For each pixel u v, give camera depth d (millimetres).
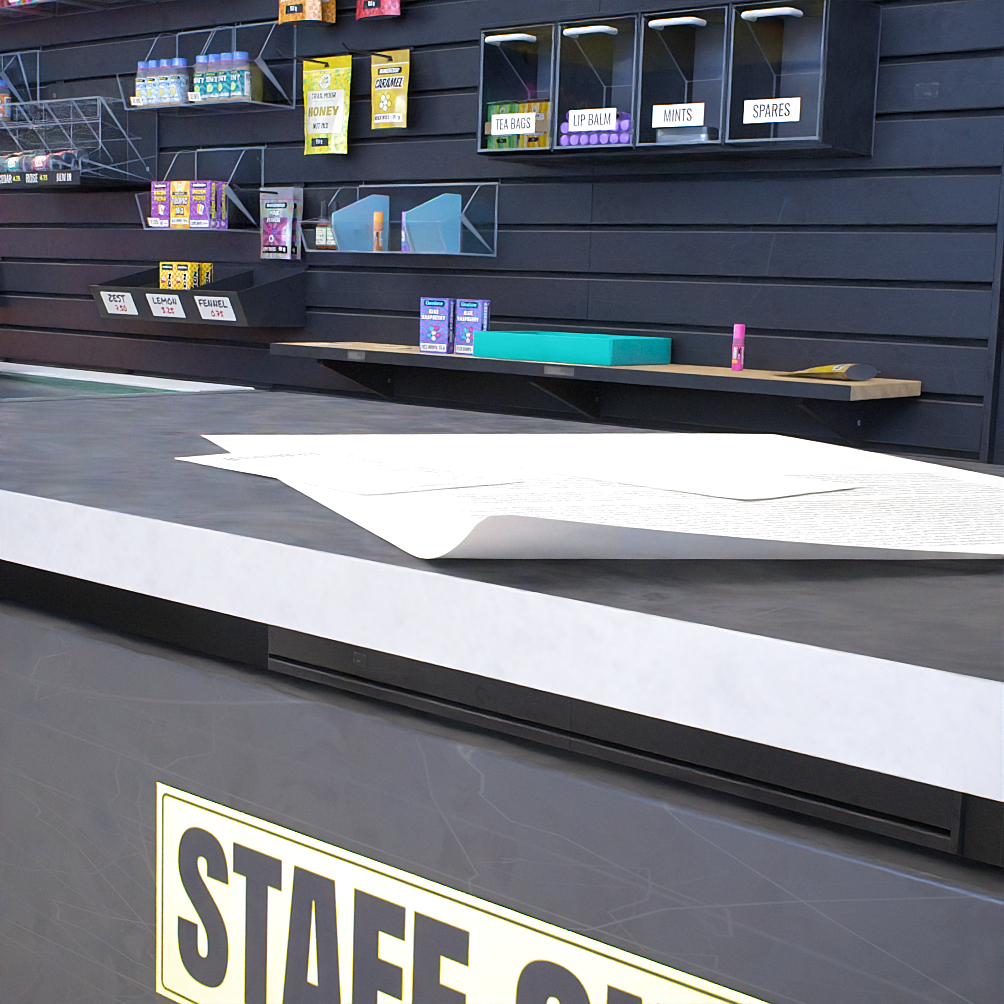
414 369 2746
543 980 393
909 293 2141
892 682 316
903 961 329
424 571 399
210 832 474
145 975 503
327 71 2777
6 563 884
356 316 2826
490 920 403
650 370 2180
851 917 336
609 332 2470
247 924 467
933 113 2114
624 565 420
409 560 417
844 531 491
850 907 336
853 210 2184
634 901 373
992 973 316
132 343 3253
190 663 479
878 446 2207
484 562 418
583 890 383
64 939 531
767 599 380
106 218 3274
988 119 2050
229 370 3063
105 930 515
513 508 517
